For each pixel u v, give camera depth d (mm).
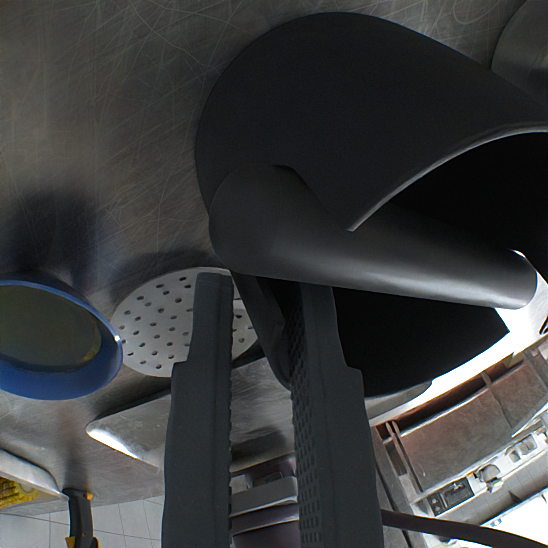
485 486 3147
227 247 86
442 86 75
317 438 87
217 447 82
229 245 85
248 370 323
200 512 70
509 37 156
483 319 165
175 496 72
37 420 305
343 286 105
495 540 352
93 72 135
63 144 153
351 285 104
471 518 2973
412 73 82
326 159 83
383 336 185
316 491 81
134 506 971
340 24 115
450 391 3527
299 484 95
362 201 72
